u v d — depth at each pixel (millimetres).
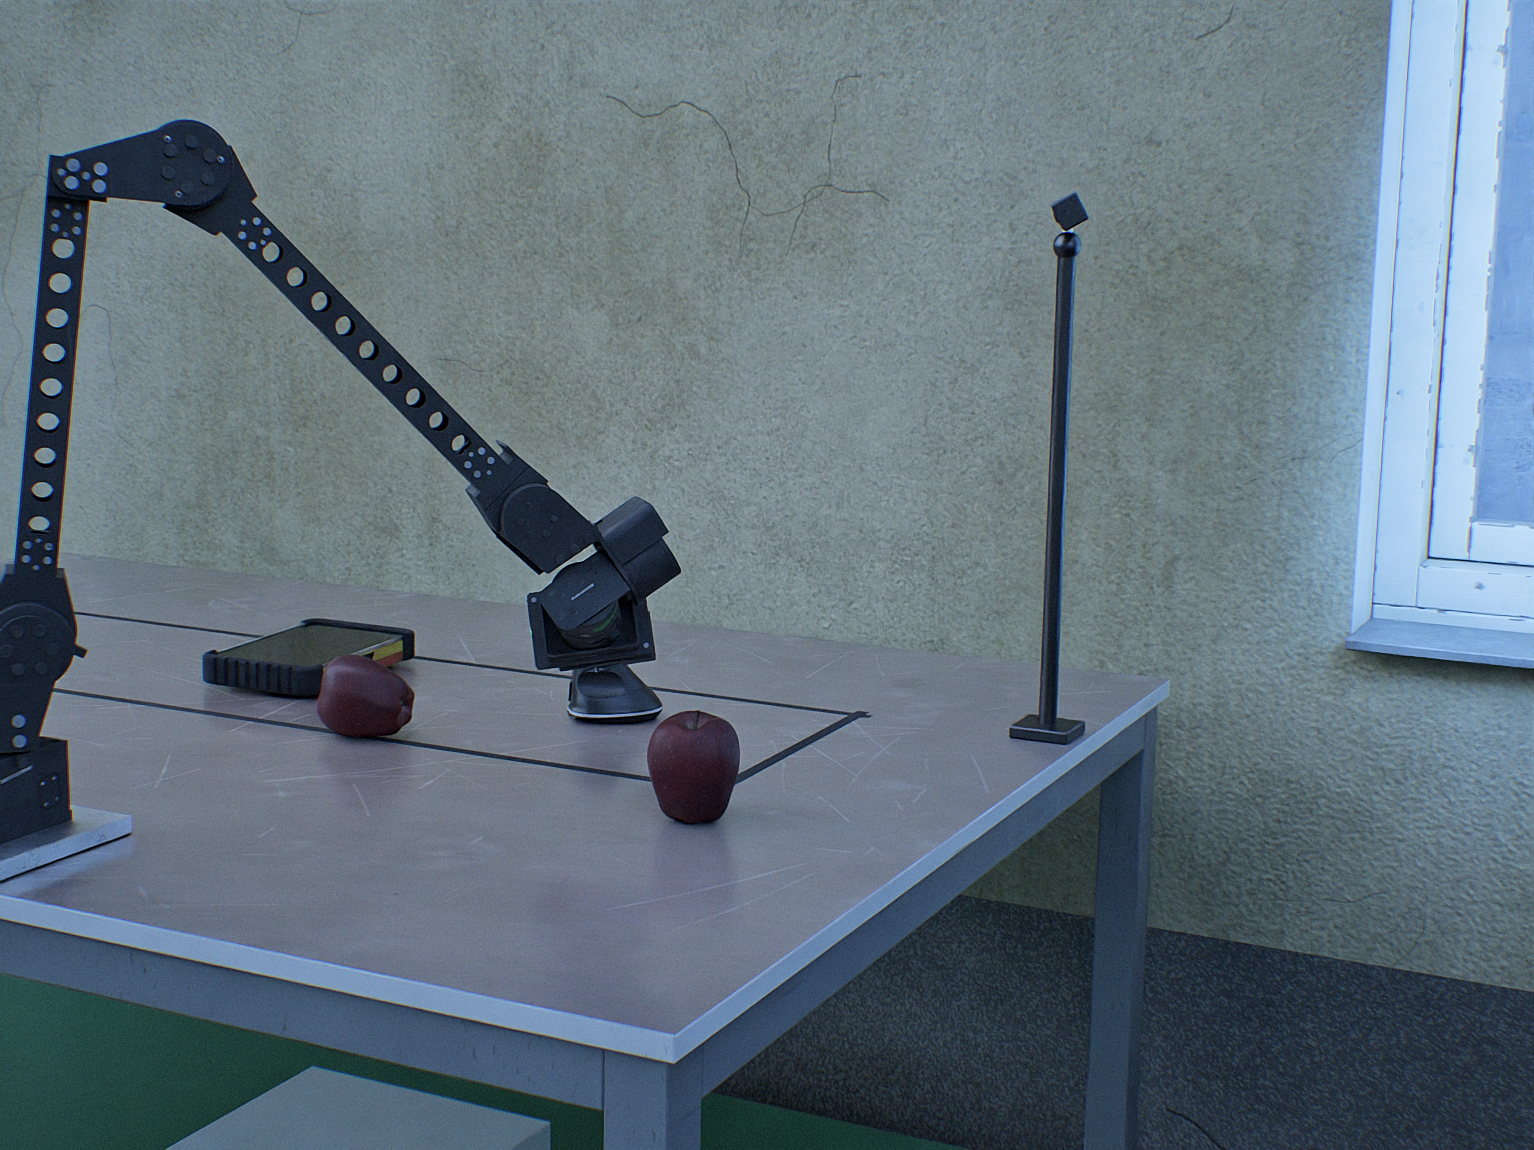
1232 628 2475
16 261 3242
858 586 2683
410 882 1640
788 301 2670
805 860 1712
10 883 1622
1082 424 2521
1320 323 2380
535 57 2783
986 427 2576
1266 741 2476
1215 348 2437
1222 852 2519
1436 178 2407
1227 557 2465
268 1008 1510
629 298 2772
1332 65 2334
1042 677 2115
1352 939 2463
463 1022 1435
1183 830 2536
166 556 3192
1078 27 2455
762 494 2725
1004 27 2494
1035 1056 2666
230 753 2007
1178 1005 2571
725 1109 2620
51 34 3147
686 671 2389
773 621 2745
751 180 2669
